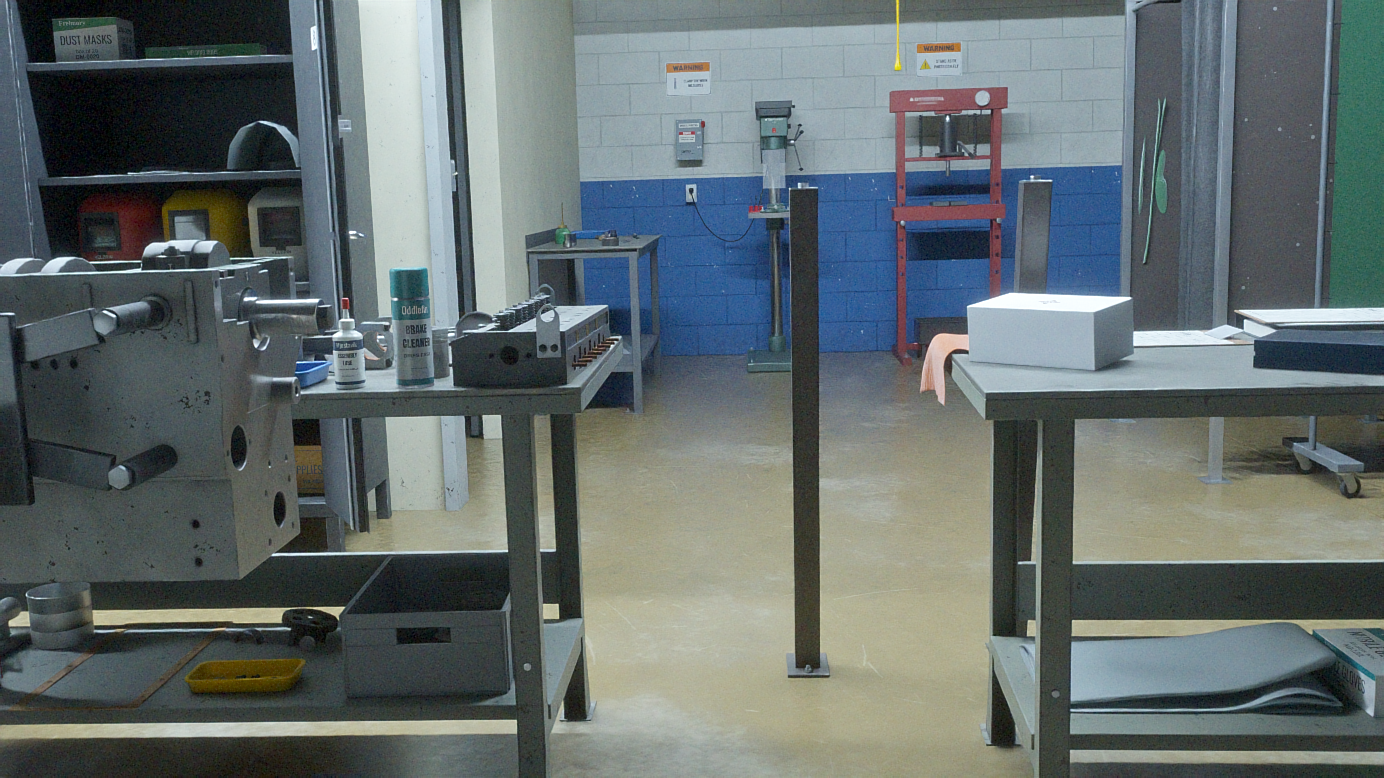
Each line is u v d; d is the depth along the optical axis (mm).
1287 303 4986
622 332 9284
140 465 1294
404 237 4870
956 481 5229
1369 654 2379
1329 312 2620
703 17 8933
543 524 4754
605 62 9007
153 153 4767
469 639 2502
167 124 4748
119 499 1394
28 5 4215
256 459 1456
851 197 9070
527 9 7109
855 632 3526
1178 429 6138
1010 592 2784
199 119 4741
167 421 1368
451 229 4968
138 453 1373
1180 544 4260
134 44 4368
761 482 5313
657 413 6983
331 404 2267
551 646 2771
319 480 4457
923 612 3672
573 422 2890
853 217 9090
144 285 1352
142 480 1297
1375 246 4849
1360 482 5015
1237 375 2151
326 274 3956
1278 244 4954
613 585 4004
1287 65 4855
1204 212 4992
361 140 4656
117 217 4316
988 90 8449
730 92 9000
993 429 2693
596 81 9029
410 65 4775
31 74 4224
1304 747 2236
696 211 9133
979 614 3641
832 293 9176
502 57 6354
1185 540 4304
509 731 2951
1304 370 2182
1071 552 2168
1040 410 2062
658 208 9141
